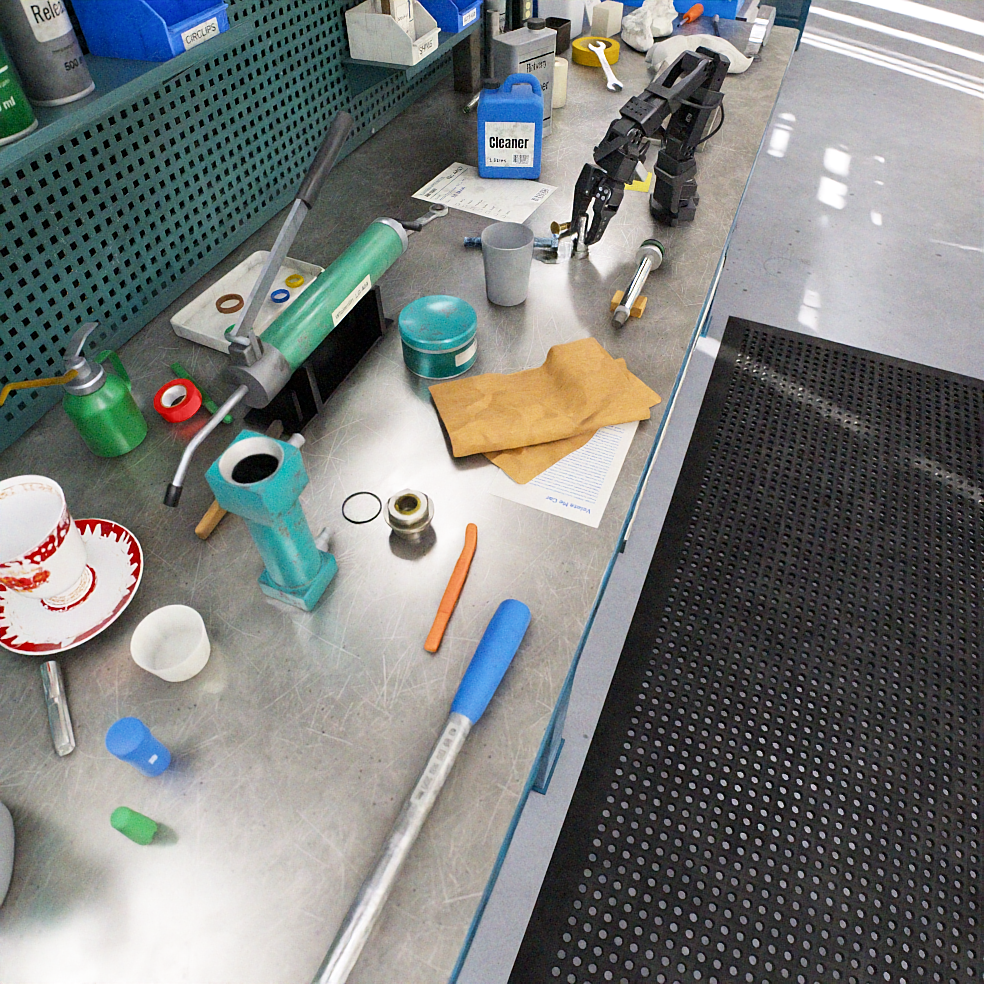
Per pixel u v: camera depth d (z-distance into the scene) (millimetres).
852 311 2434
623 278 1015
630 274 1021
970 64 4131
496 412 802
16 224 734
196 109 944
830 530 1806
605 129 1349
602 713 1509
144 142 857
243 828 538
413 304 875
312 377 791
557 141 1314
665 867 1301
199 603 671
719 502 1872
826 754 1433
